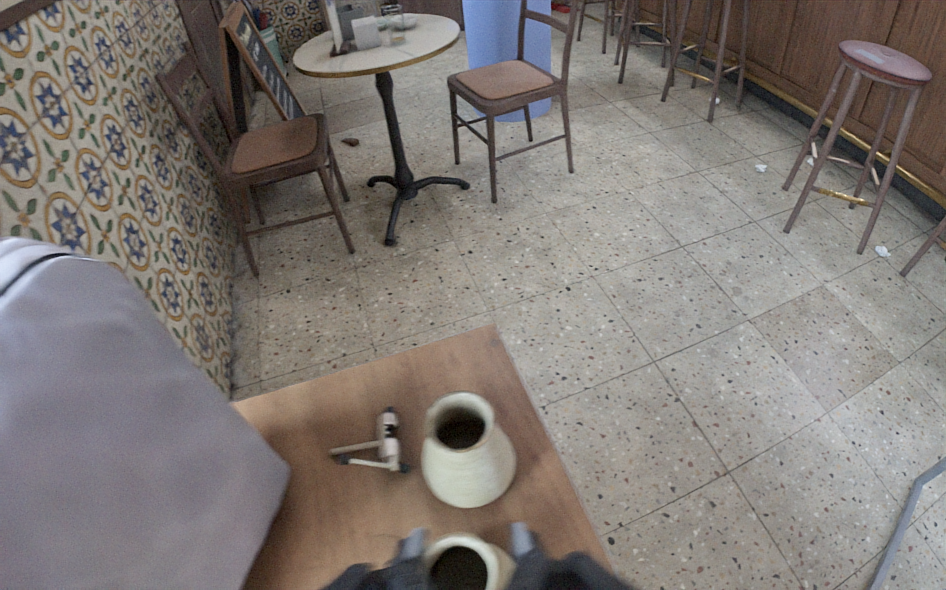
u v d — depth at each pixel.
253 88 3.316
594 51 3.277
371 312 1.651
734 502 1.076
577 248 1.797
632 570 0.996
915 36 1.563
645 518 1.083
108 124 1.043
